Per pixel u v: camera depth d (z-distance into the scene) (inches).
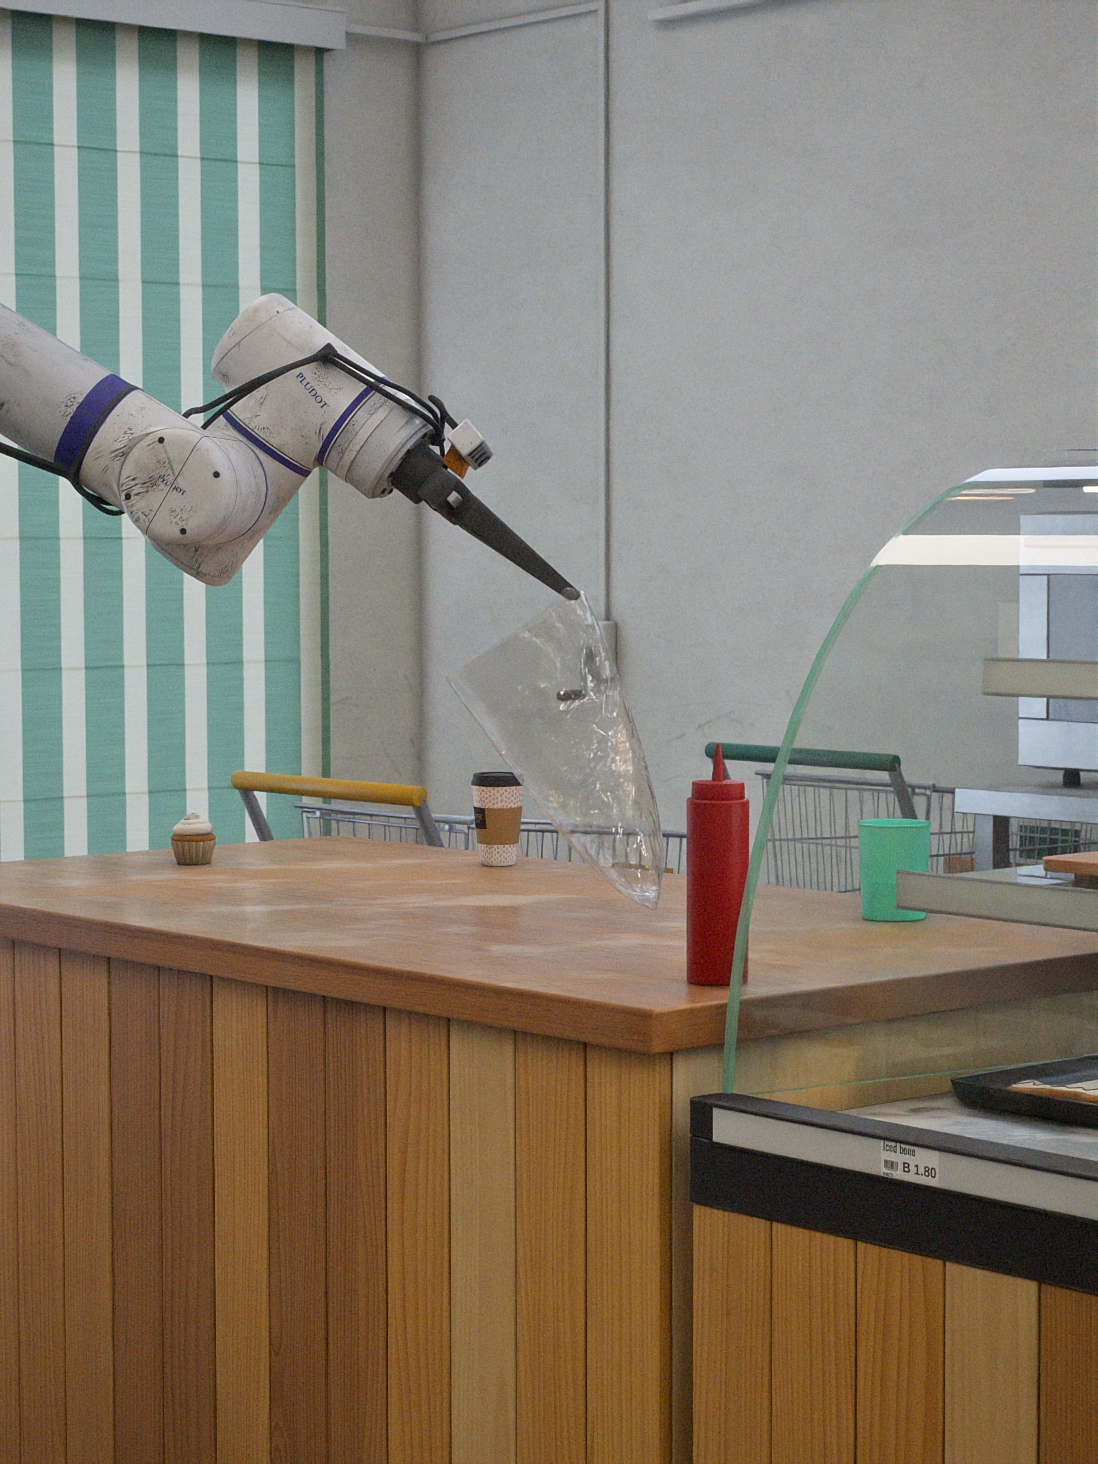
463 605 274.34
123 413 107.73
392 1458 116.37
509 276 267.88
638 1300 105.73
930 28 230.83
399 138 275.08
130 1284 129.34
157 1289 127.84
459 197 272.49
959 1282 94.72
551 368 264.27
